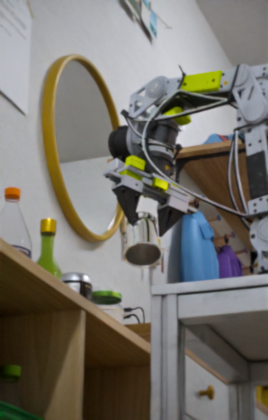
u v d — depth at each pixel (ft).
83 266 8.492
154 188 6.126
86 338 6.050
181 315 4.777
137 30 10.664
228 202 12.501
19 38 7.859
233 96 6.106
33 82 8.021
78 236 8.474
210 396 7.236
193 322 4.829
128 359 6.510
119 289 9.206
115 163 6.280
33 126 7.914
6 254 4.711
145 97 6.339
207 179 11.869
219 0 13.036
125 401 6.582
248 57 14.326
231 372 5.759
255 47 14.078
